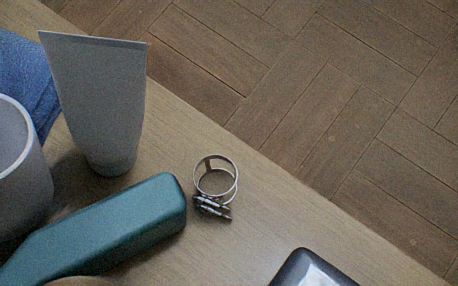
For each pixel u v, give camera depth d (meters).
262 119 1.472
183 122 0.644
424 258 1.389
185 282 0.596
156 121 0.643
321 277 0.559
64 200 0.614
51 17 0.674
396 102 1.500
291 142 1.458
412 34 1.556
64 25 0.671
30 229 0.604
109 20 1.532
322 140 1.462
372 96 1.501
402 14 1.572
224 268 0.601
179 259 0.602
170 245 0.606
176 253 0.604
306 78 1.508
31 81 0.624
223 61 1.512
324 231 0.616
